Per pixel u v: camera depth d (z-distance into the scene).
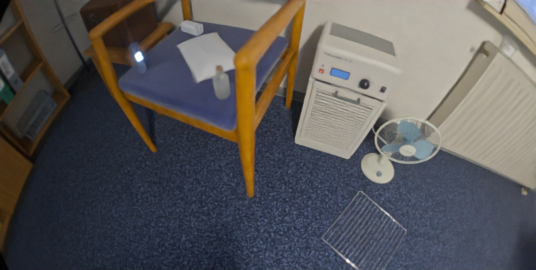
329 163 0.999
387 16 0.666
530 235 0.677
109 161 0.915
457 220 0.832
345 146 0.921
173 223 0.794
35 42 0.605
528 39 0.398
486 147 0.774
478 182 0.962
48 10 0.719
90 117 1.061
